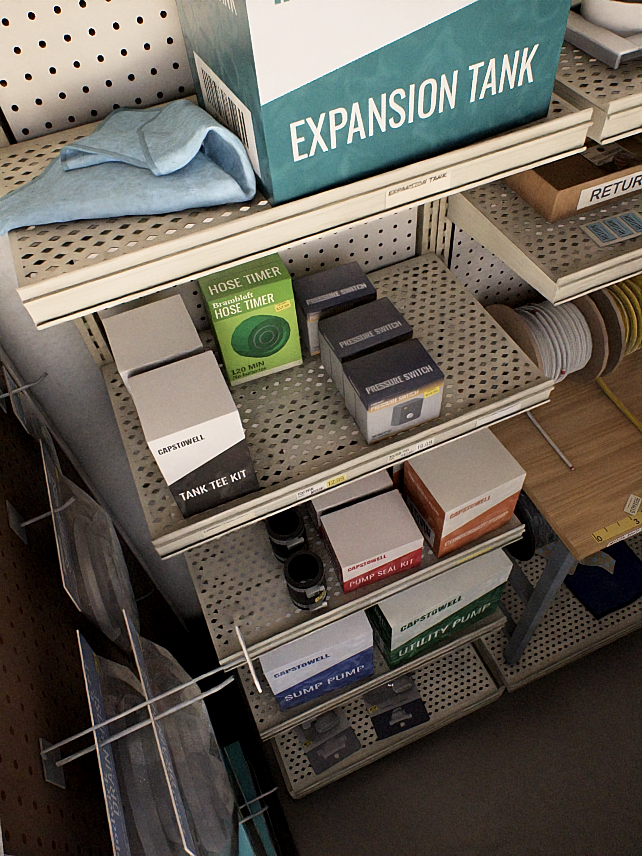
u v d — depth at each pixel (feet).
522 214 2.962
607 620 5.408
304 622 3.381
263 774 5.046
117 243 1.851
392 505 3.430
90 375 3.329
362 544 3.304
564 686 5.576
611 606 5.466
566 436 3.969
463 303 3.200
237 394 2.947
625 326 3.737
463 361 2.964
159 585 5.029
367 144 1.856
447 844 4.947
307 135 1.750
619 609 5.456
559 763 5.222
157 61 2.274
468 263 3.693
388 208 2.006
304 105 1.684
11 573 2.008
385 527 3.353
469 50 1.788
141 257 1.784
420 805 5.118
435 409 2.709
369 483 3.525
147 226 1.891
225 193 1.874
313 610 3.380
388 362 2.619
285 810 5.169
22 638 1.893
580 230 2.859
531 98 2.007
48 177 2.077
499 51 1.834
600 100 2.130
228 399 2.238
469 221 3.125
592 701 5.486
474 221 3.082
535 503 3.756
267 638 3.347
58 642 2.195
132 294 1.847
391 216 3.213
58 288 1.751
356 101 1.743
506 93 1.950
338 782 5.261
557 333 3.608
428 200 2.028
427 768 5.273
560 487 3.754
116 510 4.241
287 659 3.561
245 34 1.526
